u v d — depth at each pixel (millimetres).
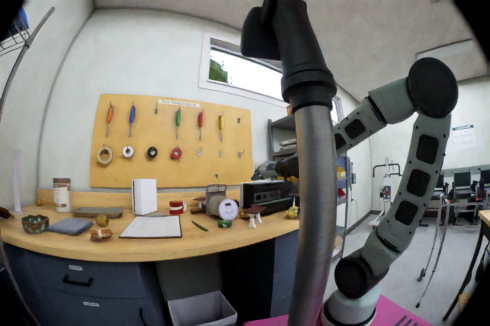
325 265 99
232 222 664
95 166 738
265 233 526
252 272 702
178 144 1024
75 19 445
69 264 222
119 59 824
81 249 247
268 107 1454
